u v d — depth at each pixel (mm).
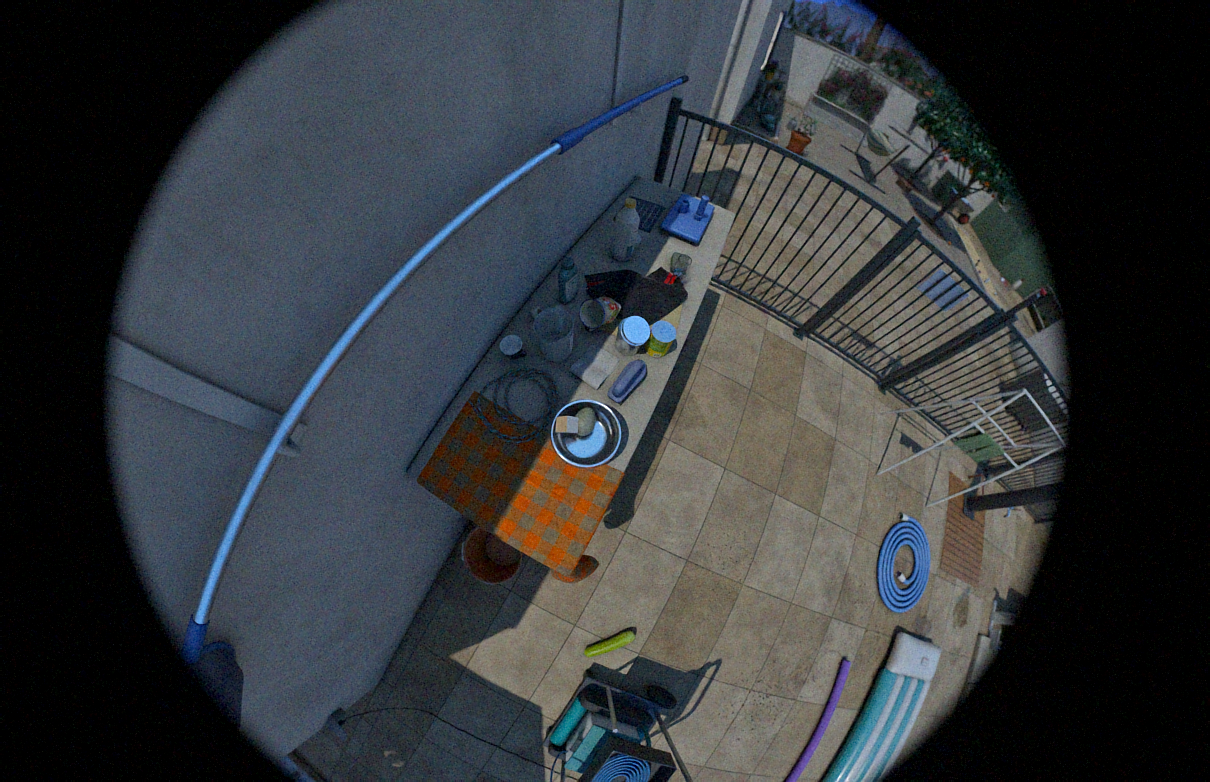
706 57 1165
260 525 351
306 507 455
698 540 1521
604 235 1125
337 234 321
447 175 439
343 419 489
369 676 972
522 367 895
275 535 388
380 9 154
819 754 926
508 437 808
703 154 3118
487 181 535
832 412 1832
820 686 1140
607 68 598
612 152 949
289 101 158
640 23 549
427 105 313
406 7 174
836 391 1897
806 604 1361
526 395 862
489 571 1316
